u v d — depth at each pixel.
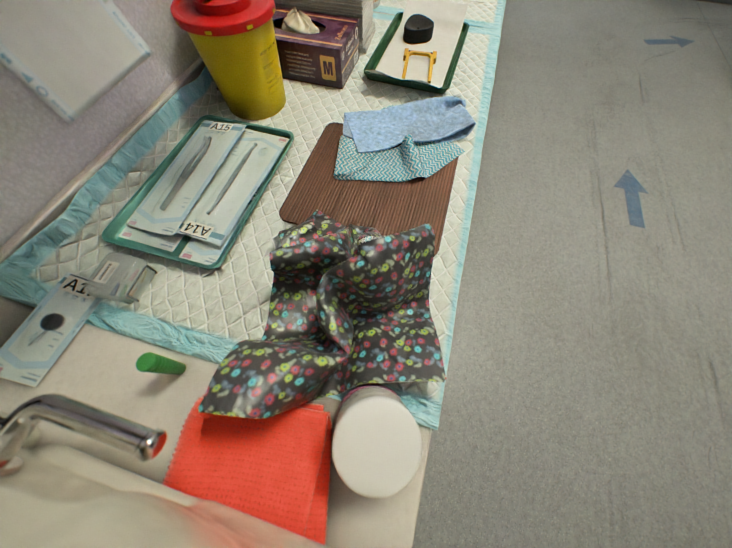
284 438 0.278
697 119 1.949
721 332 1.269
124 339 0.342
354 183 0.451
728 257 1.447
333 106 0.546
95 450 0.290
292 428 0.278
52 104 0.194
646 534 0.950
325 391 0.313
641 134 1.872
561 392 1.149
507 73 2.179
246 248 0.399
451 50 0.636
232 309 0.358
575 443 1.068
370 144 0.480
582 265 1.417
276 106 0.521
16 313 0.340
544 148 1.801
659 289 1.362
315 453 0.273
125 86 0.403
